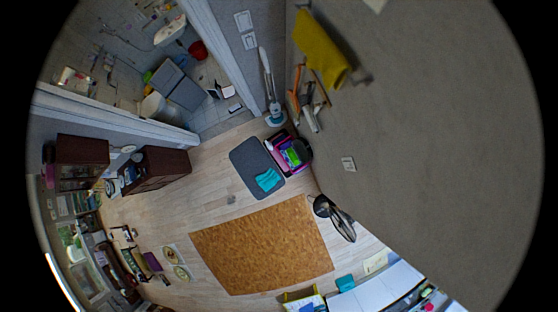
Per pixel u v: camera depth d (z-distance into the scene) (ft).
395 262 5.446
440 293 2.278
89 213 4.806
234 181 5.872
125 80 3.897
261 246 5.782
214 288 5.710
